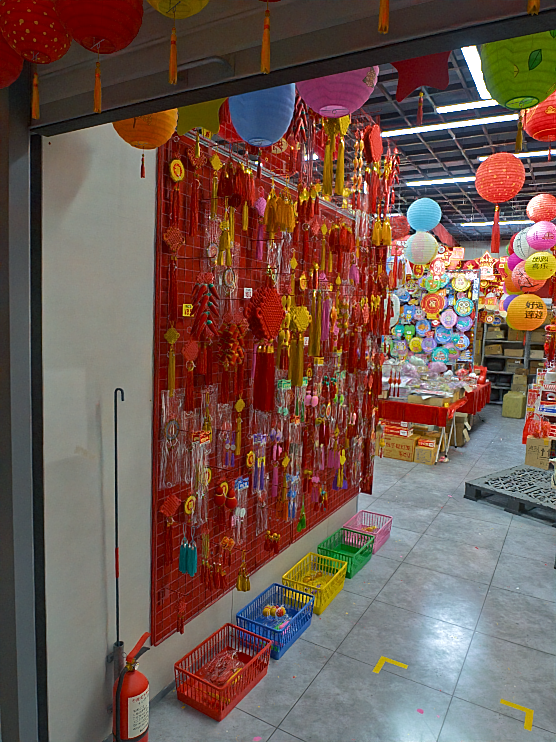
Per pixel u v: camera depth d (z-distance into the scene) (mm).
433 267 7933
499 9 823
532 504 4592
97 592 1894
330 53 972
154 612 2145
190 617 2407
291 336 2724
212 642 2586
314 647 2684
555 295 6470
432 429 7556
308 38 992
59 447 1697
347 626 2883
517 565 3705
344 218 3530
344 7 952
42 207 1462
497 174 4131
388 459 6473
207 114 1462
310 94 1229
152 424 2073
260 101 1286
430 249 4689
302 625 2782
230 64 1078
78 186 1670
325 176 2923
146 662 2164
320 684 2408
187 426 2260
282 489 3064
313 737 2094
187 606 2372
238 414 2603
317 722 2175
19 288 1421
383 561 3694
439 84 1129
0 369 1441
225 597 2655
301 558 3422
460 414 7726
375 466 6135
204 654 2432
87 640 1871
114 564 1957
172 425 2105
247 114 1305
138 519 2050
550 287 6771
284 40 1018
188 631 2403
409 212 4758
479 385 8564
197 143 1475
